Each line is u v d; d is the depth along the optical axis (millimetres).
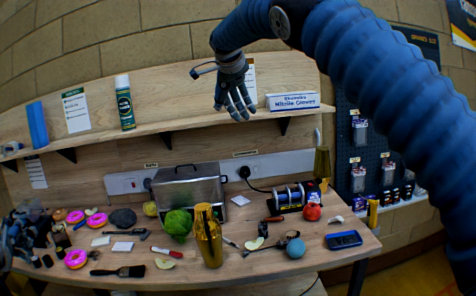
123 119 1015
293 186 1268
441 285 1237
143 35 1050
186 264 794
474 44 1158
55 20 951
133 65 1087
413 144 191
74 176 1192
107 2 972
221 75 758
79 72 1060
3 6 784
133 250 874
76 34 998
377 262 1577
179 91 1126
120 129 1106
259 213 1066
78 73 1061
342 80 252
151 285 708
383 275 1560
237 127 1199
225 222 1026
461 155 153
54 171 1172
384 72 199
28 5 866
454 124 160
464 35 1136
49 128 1100
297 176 1301
